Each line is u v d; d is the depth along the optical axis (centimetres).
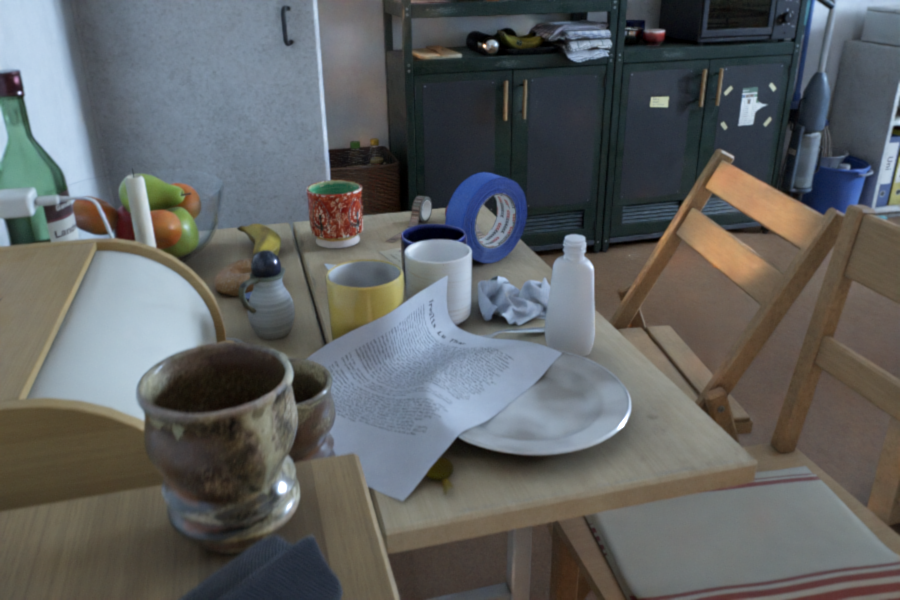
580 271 83.0
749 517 104.4
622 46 289.0
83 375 57.7
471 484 66.7
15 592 41.3
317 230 118.5
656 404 78.0
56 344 61.2
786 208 123.8
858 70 347.8
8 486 53.1
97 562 43.3
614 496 66.3
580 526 104.3
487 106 284.5
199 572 42.5
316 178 172.8
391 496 65.1
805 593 89.4
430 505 64.2
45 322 62.8
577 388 79.5
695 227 145.5
